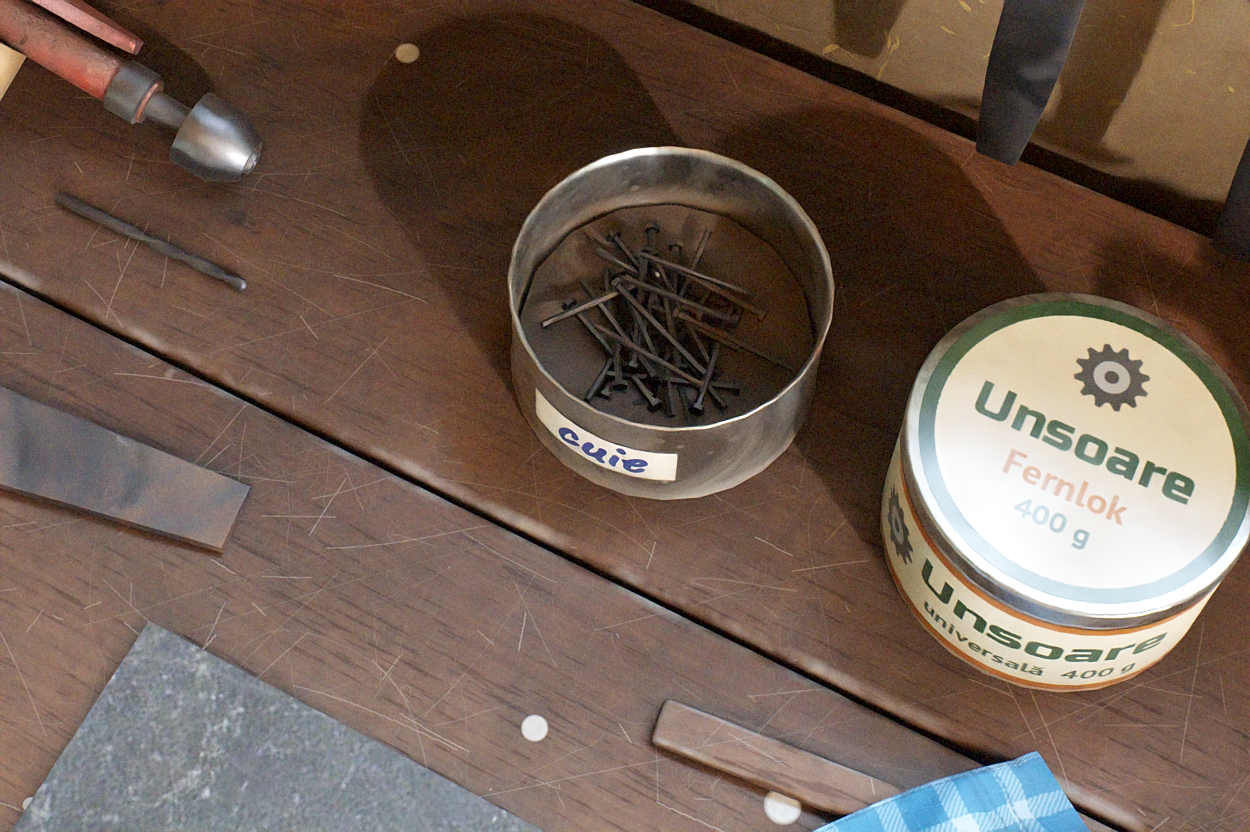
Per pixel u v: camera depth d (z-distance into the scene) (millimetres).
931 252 706
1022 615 582
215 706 616
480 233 710
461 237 710
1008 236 710
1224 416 604
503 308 694
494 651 628
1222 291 698
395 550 646
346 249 707
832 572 642
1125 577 576
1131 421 603
